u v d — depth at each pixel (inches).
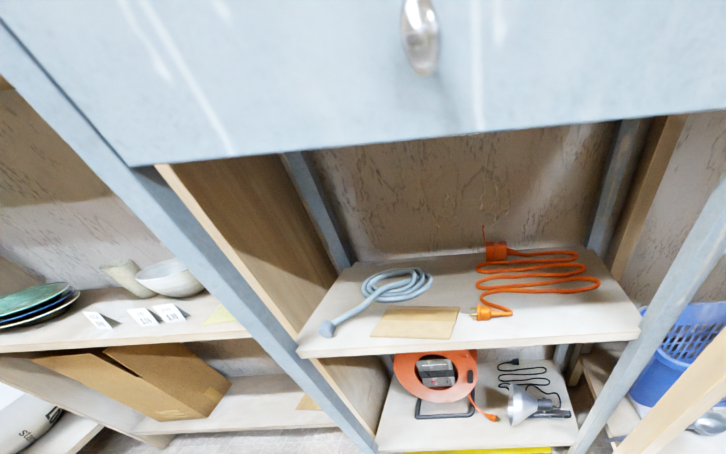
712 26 7.62
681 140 21.34
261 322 15.90
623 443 26.05
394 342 18.54
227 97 8.64
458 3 7.29
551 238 27.25
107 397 34.65
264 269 19.38
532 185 23.64
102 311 26.51
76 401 32.01
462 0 7.25
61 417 37.79
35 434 34.13
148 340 23.24
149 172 10.73
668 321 16.05
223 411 38.04
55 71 8.17
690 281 13.95
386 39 7.75
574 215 25.58
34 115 19.89
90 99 8.64
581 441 29.29
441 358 28.01
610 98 8.73
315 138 9.44
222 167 16.47
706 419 27.86
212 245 13.15
